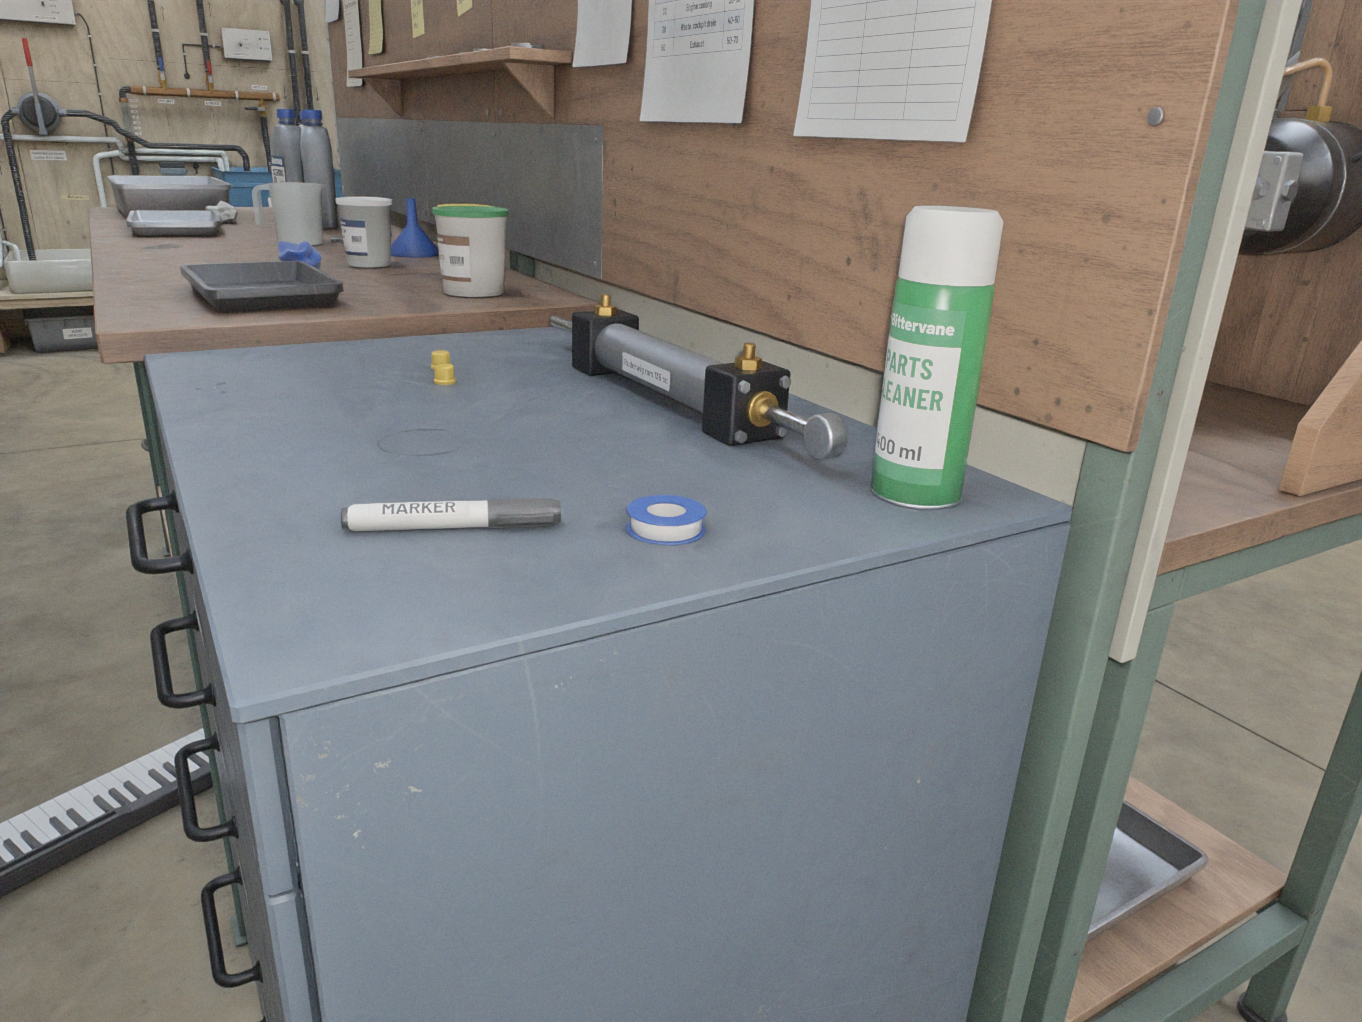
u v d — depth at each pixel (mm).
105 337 1000
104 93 4725
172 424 776
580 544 582
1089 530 698
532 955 554
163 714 1880
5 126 4513
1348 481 842
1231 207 604
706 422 798
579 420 831
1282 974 1264
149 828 1580
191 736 1781
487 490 663
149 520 2772
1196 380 647
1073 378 661
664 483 690
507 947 542
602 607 507
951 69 704
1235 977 1150
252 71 5011
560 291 1363
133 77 4762
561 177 1331
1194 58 555
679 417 852
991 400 727
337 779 448
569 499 653
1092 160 622
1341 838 1173
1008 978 846
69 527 2703
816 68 832
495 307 1222
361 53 2136
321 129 1955
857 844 684
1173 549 709
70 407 3791
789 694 591
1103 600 702
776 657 573
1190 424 662
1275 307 1117
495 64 1325
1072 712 738
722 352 1146
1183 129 567
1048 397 681
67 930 1377
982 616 666
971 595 651
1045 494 765
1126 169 602
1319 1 1029
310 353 1029
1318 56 1038
